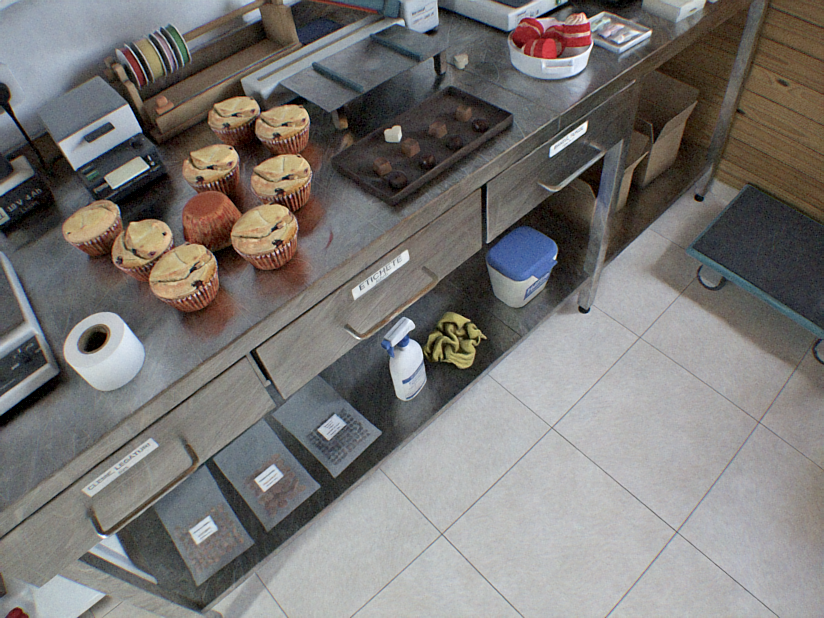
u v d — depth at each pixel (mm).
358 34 1082
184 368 700
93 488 687
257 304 751
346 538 1425
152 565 1237
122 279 811
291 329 786
